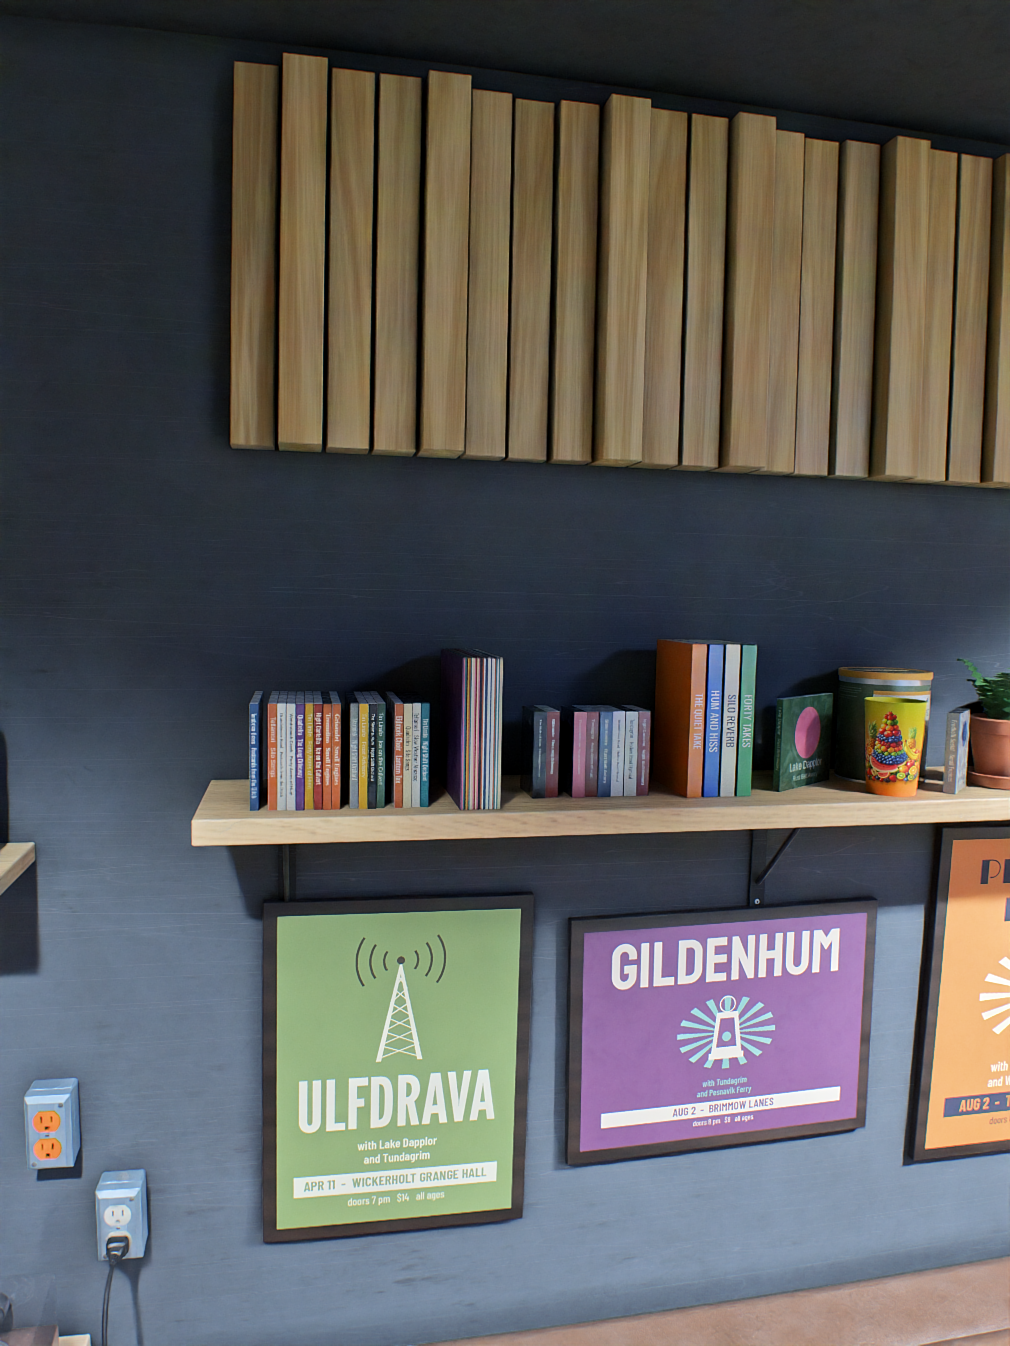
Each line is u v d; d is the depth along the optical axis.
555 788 1.238
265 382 1.242
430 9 1.168
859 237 1.391
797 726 1.322
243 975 1.341
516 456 1.327
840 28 1.183
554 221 1.322
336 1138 1.370
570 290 1.312
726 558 1.434
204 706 1.300
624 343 1.300
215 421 1.272
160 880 1.307
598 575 1.396
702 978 1.465
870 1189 1.582
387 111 1.233
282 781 1.129
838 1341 1.400
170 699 1.290
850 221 1.386
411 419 1.273
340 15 1.183
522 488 1.363
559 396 1.321
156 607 1.277
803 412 1.408
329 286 1.237
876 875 1.532
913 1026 1.571
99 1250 1.282
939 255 1.408
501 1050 1.409
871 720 1.295
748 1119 1.503
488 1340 1.401
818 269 1.394
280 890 1.335
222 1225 1.364
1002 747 1.340
